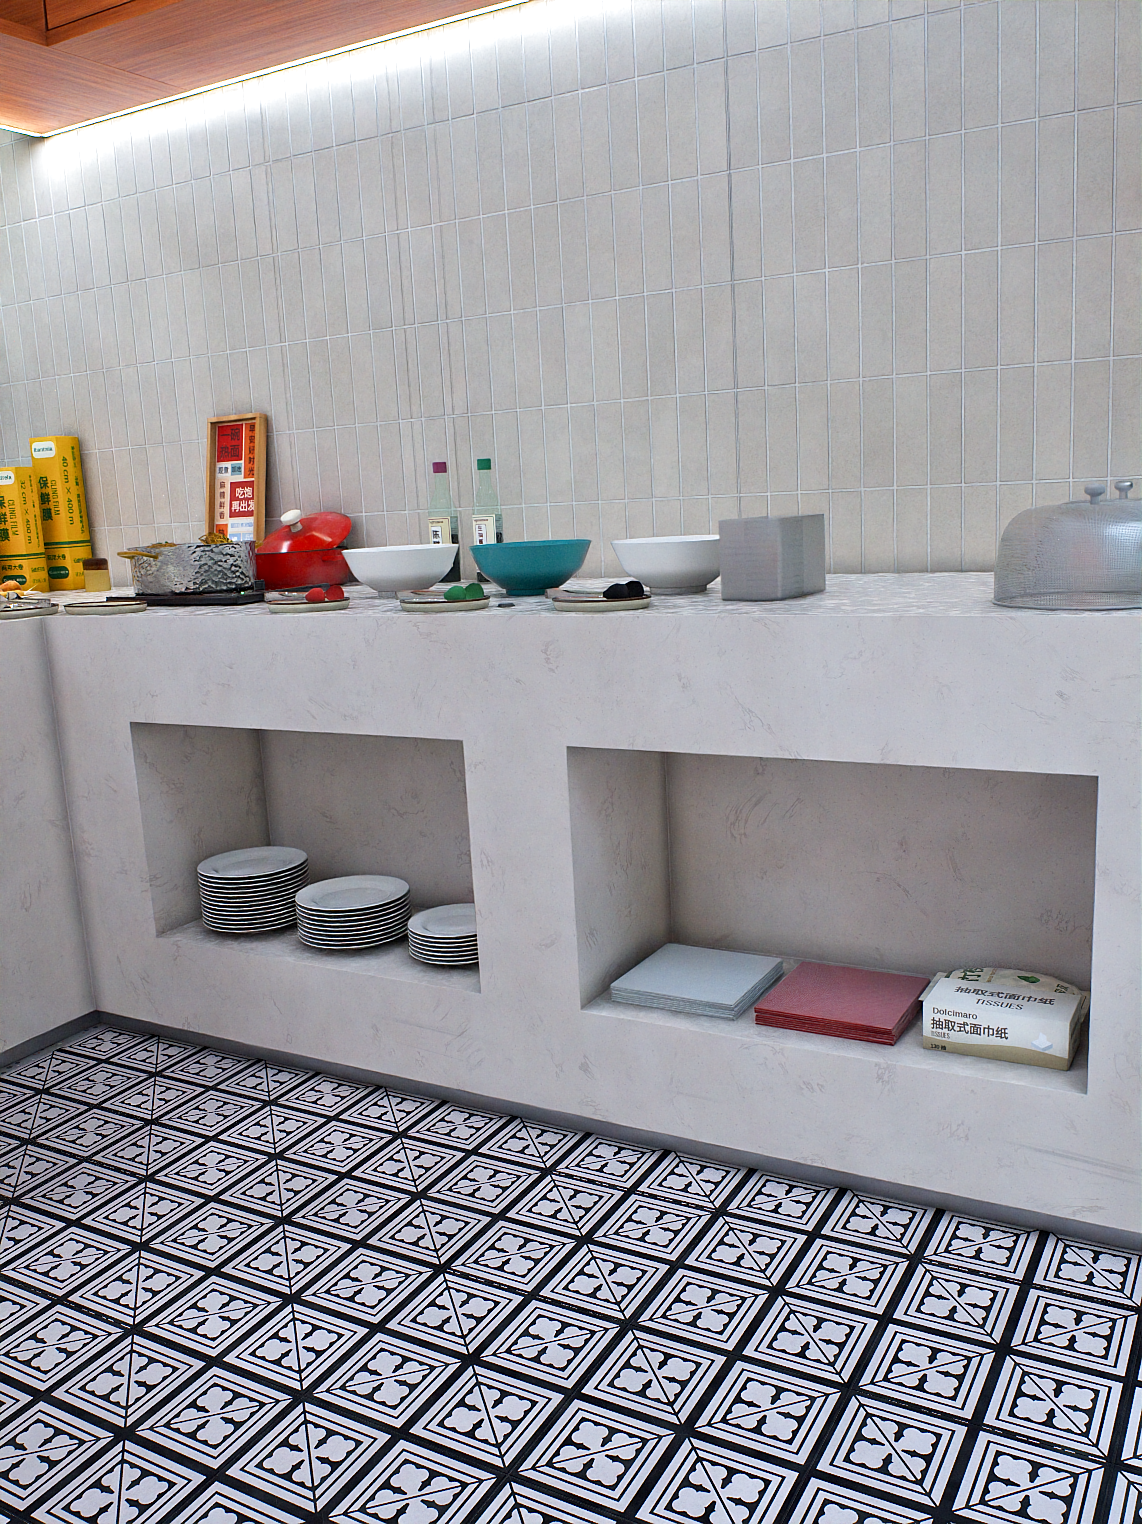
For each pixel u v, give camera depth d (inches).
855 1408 60.18
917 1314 66.81
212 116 123.68
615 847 88.00
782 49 96.48
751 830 91.89
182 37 108.97
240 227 124.71
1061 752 66.62
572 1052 85.96
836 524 102.00
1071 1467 55.66
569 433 111.93
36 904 104.13
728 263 101.93
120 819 103.37
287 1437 60.21
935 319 95.16
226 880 101.77
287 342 124.81
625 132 103.84
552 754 81.95
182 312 130.46
